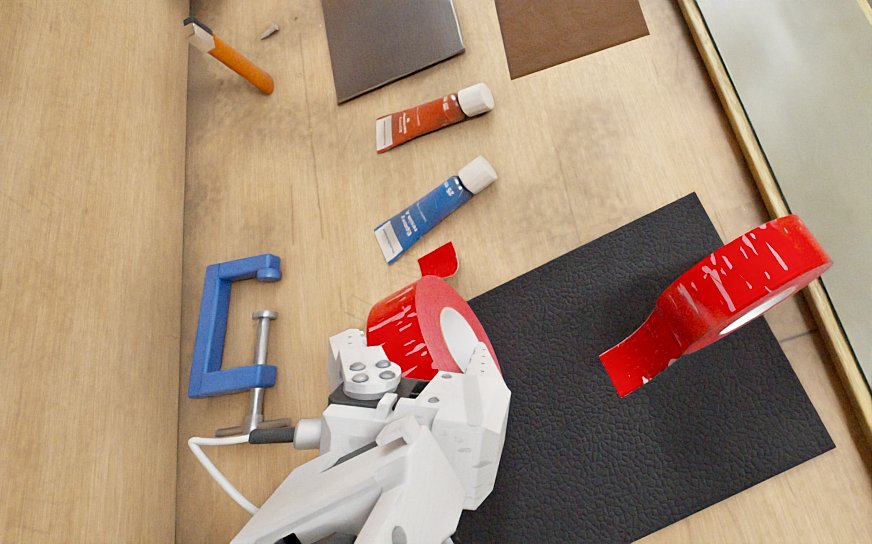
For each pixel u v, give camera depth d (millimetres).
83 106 372
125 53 420
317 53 458
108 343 337
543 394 324
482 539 303
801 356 308
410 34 435
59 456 293
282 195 415
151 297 376
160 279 387
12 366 286
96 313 336
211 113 458
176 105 453
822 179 319
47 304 311
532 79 408
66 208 339
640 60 396
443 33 429
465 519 308
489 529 304
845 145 324
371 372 202
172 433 359
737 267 234
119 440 326
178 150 440
